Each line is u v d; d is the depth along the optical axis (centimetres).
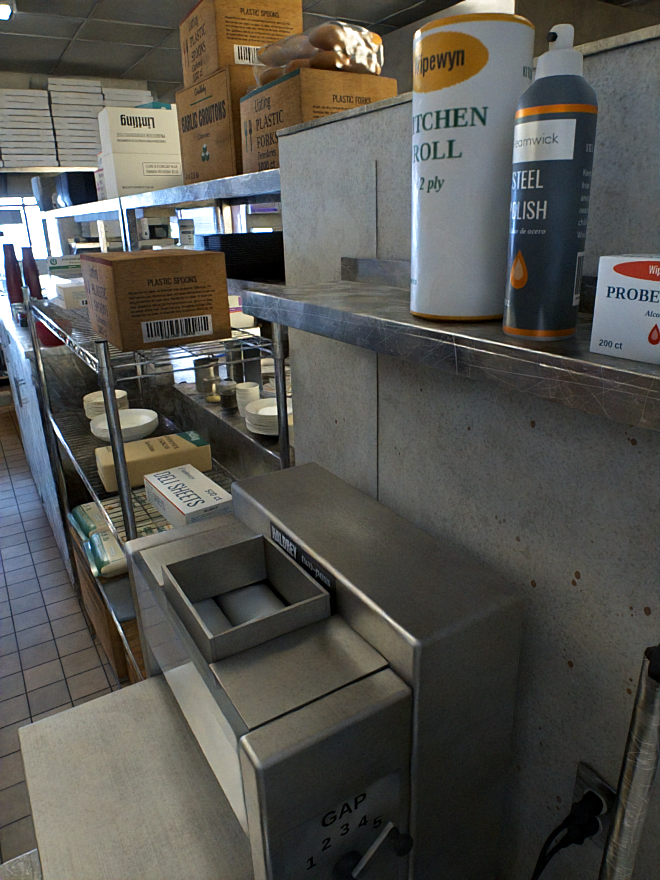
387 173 92.5
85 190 340.3
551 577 80.5
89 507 253.6
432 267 62.5
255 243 158.1
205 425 222.5
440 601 74.4
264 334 912.7
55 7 368.5
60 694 251.8
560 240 50.3
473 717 77.0
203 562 91.8
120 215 250.6
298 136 112.1
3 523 399.4
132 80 568.3
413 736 72.0
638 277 44.0
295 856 66.2
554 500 77.4
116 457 125.4
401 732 69.9
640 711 39.2
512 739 94.2
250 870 73.9
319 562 84.5
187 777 87.0
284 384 141.3
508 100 56.1
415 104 59.9
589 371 45.9
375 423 109.1
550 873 92.7
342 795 67.5
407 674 69.9
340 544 88.0
